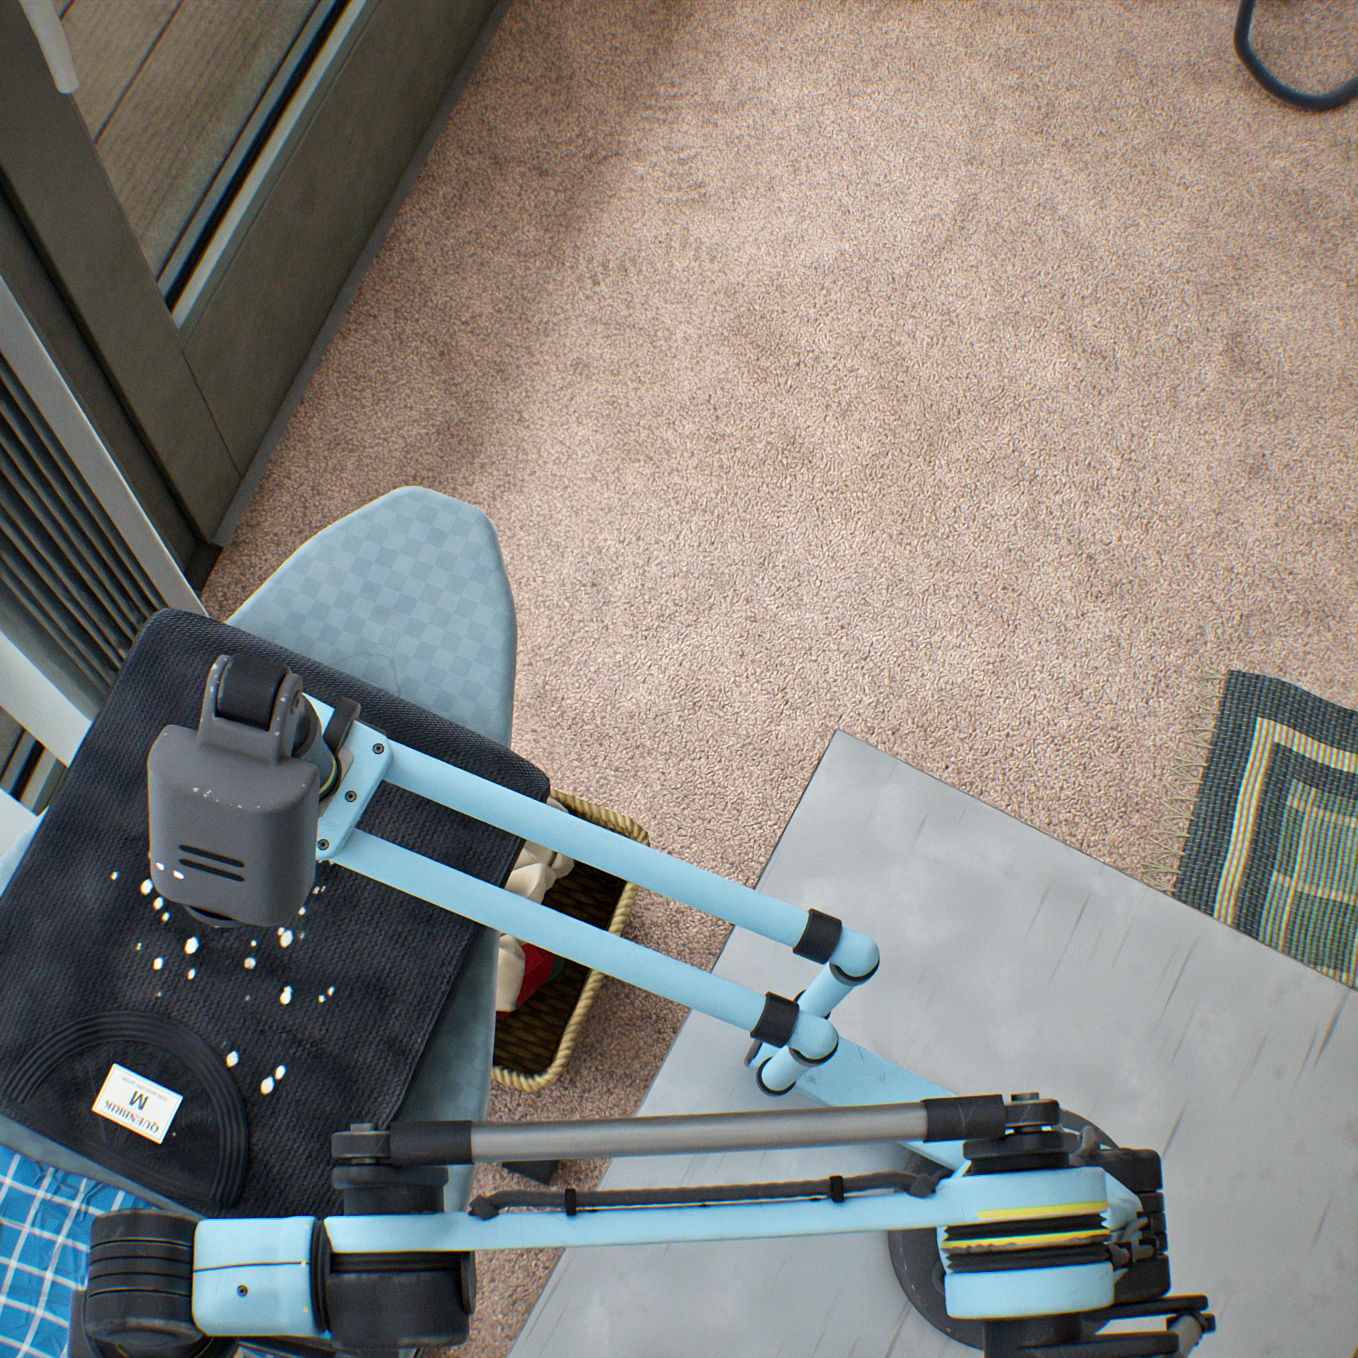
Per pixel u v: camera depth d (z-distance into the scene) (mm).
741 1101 1170
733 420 2204
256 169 1875
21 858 1098
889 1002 1192
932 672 2124
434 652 1191
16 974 1073
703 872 854
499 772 1123
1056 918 1211
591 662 2112
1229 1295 1144
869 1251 1146
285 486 2159
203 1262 693
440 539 1213
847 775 1233
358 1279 681
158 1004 1068
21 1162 1085
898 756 2094
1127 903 1216
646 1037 1995
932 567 2160
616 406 2203
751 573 2149
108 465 1451
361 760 830
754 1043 1095
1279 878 2067
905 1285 1119
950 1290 711
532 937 834
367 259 2248
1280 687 2132
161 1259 687
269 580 1203
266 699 690
